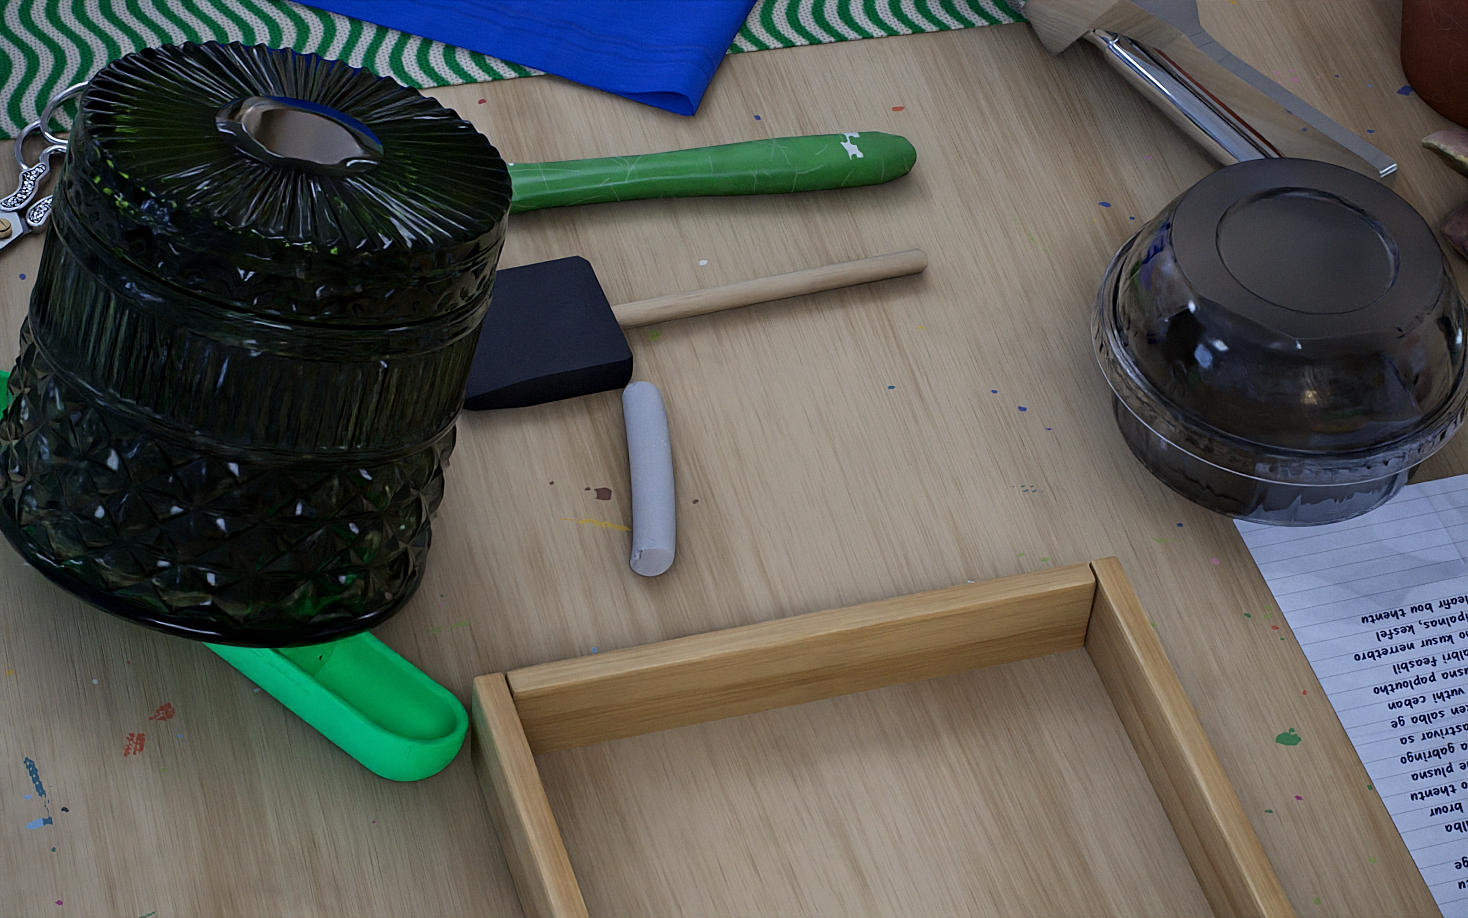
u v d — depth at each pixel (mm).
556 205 1220
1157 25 1248
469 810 1054
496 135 1248
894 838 1050
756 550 1129
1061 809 1061
